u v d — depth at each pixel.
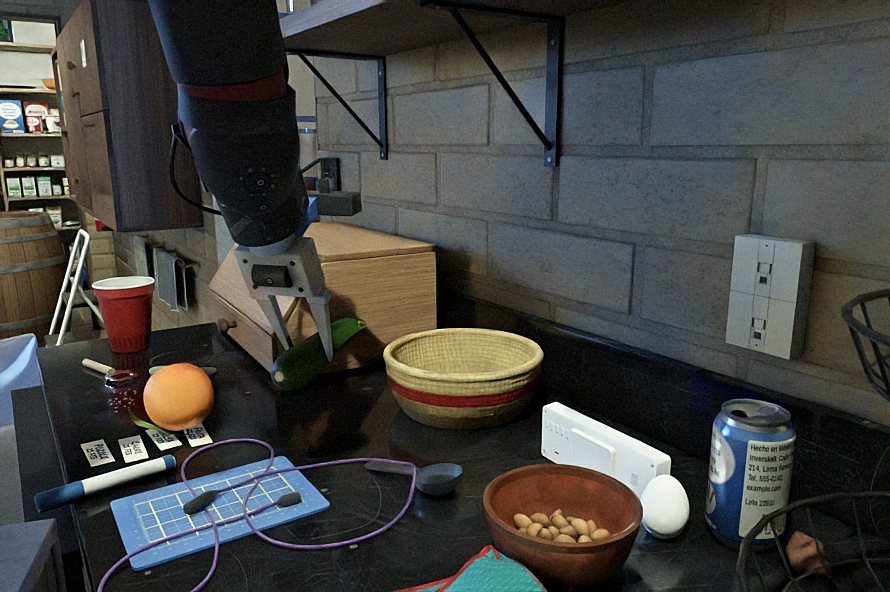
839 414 0.631
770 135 0.666
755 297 0.675
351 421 0.865
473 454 0.773
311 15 0.950
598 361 0.872
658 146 0.783
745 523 0.575
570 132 0.894
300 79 5.157
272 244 0.741
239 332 1.123
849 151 0.610
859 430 0.609
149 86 2.353
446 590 0.508
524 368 0.828
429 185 1.198
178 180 2.464
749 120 0.683
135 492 0.692
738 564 0.431
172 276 2.758
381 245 1.076
